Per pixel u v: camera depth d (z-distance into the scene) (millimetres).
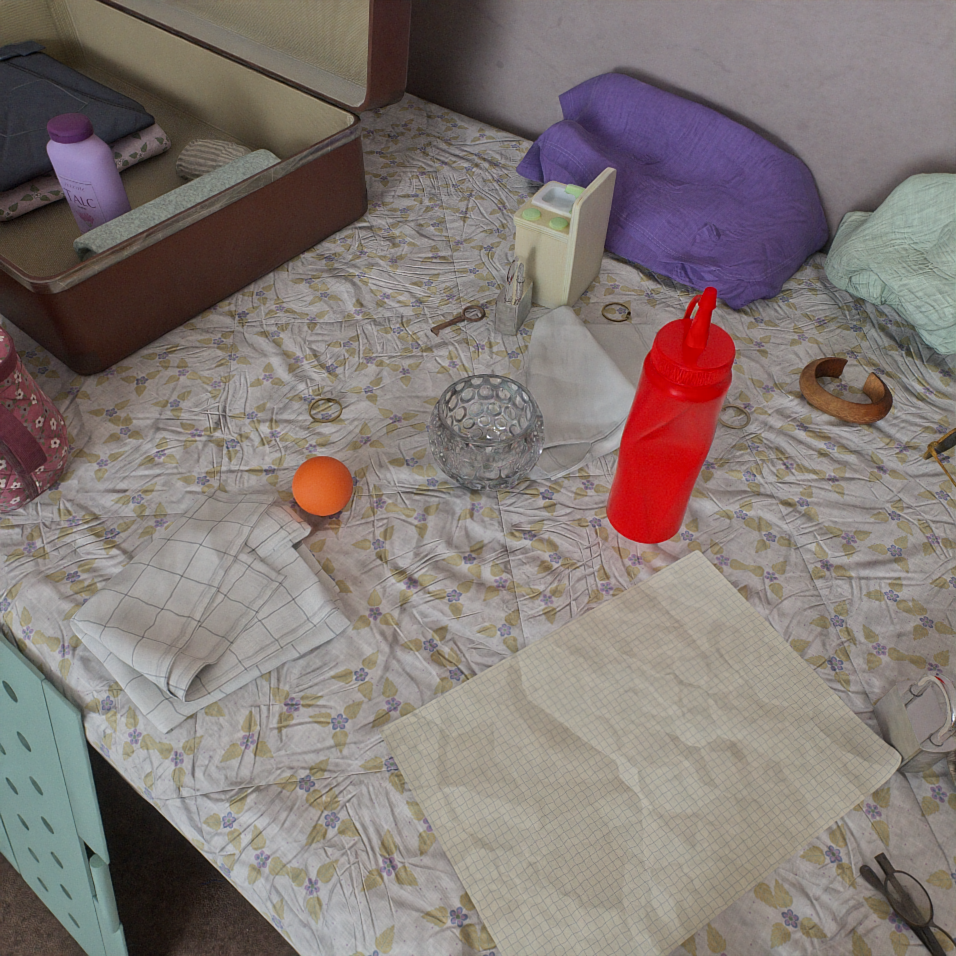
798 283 885
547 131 910
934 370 795
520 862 498
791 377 787
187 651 571
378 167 1033
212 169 946
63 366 781
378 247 918
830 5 812
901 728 529
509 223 951
